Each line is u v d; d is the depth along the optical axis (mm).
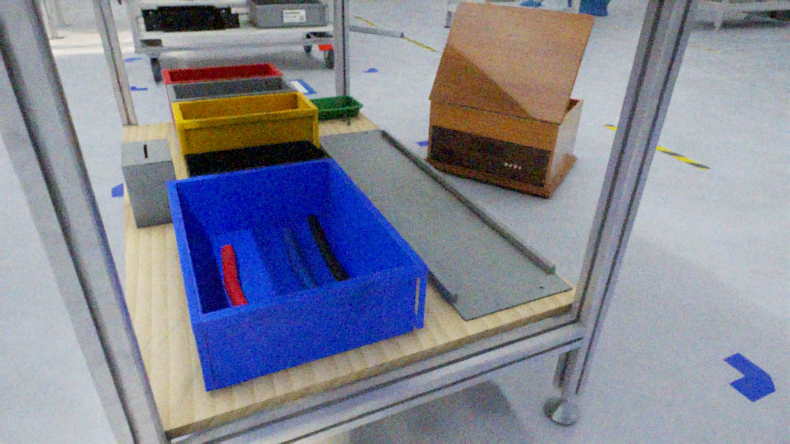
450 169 1808
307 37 3374
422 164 1256
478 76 1681
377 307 702
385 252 793
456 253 935
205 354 603
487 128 1690
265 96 1247
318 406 659
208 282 834
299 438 641
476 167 1776
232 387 654
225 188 924
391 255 772
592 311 787
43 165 389
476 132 1716
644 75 634
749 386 1003
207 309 776
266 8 2772
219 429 620
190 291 628
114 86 1396
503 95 1638
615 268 759
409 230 1000
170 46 2600
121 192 1617
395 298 708
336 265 850
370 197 1083
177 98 1315
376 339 730
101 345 467
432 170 1216
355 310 687
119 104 1421
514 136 1655
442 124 1767
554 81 1580
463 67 1706
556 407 920
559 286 858
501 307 806
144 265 876
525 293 839
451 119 1742
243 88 1372
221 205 936
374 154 1325
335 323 682
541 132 1606
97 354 467
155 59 2655
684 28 591
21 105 365
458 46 1723
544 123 1589
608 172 702
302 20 2888
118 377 502
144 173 934
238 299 766
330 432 656
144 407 516
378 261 830
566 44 1581
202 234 946
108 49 1350
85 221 409
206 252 909
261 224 988
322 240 916
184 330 741
